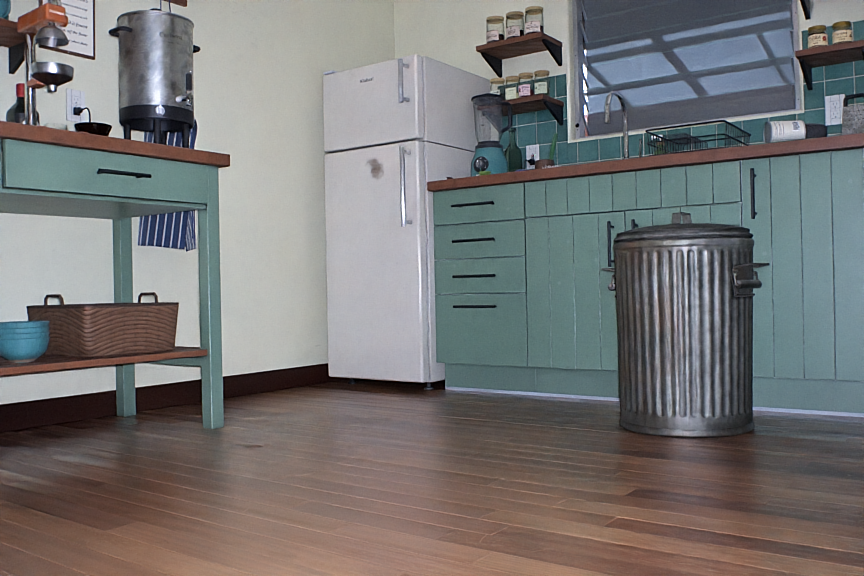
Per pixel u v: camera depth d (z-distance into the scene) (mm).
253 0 3529
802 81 3143
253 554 1361
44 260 2743
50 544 1427
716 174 2761
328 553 1361
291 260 3695
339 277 3694
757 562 1265
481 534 1449
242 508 1652
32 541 1445
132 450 2278
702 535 1410
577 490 1743
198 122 3281
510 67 3921
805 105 3133
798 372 2613
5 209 2485
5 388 2626
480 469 1965
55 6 2308
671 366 2318
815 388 2642
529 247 3195
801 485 1732
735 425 2317
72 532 1498
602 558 1306
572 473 1902
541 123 3821
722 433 2295
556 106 3698
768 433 2331
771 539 1375
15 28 2460
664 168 2870
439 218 3450
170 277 3160
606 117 3295
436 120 3538
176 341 3178
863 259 2496
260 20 3561
